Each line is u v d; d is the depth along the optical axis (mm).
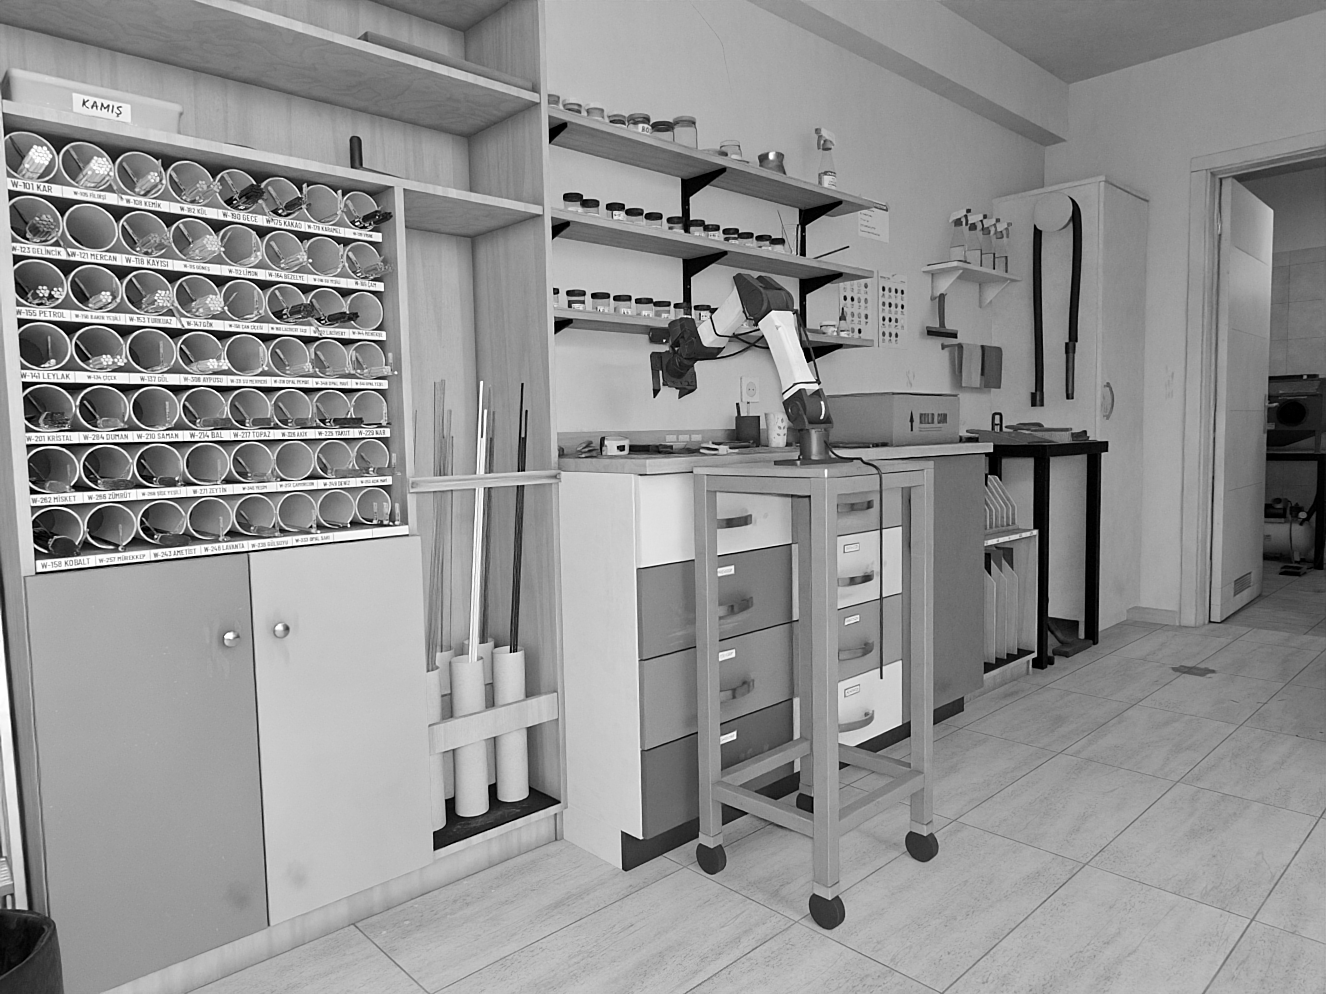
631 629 1838
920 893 1792
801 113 3063
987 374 3905
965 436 3744
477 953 1615
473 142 2123
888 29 3210
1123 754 2521
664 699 1864
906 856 1948
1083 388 3807
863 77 3310
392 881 1778
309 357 1663
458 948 1632
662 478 1835
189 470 1727
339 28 1914
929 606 1877
